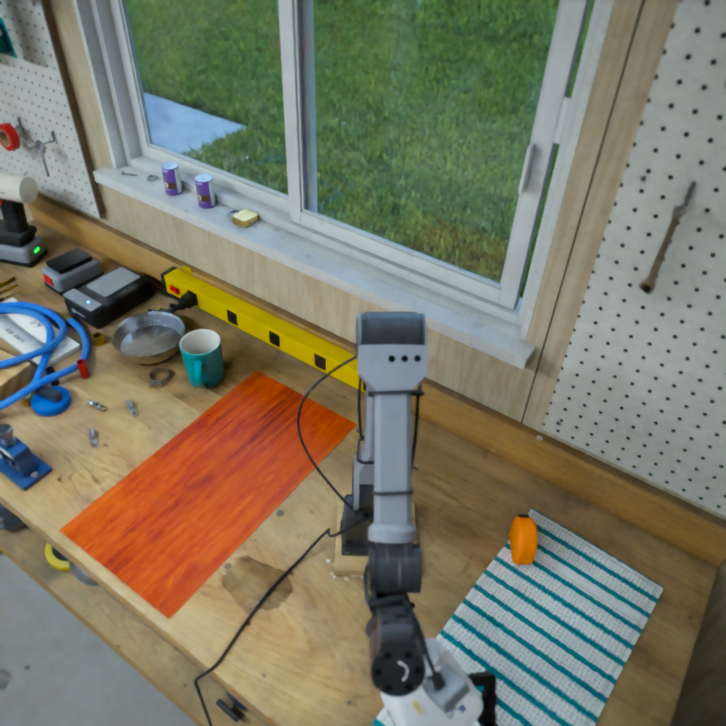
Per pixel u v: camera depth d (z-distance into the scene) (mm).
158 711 1672
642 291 840
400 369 738
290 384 1310
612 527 1078
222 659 897
